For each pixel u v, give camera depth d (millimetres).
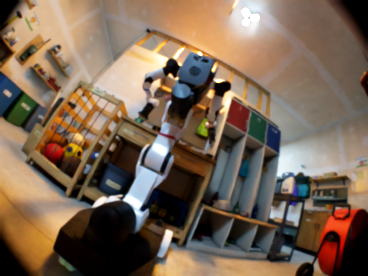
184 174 1669
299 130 3173
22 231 250
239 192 1754
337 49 1155
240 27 1812
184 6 1823
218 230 1227
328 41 1171
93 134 1532
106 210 363
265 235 1270
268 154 1918
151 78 1073
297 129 3187
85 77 3039
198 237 1116
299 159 3031
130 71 1960
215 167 1788
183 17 2028
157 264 588
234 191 1741
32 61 1386
